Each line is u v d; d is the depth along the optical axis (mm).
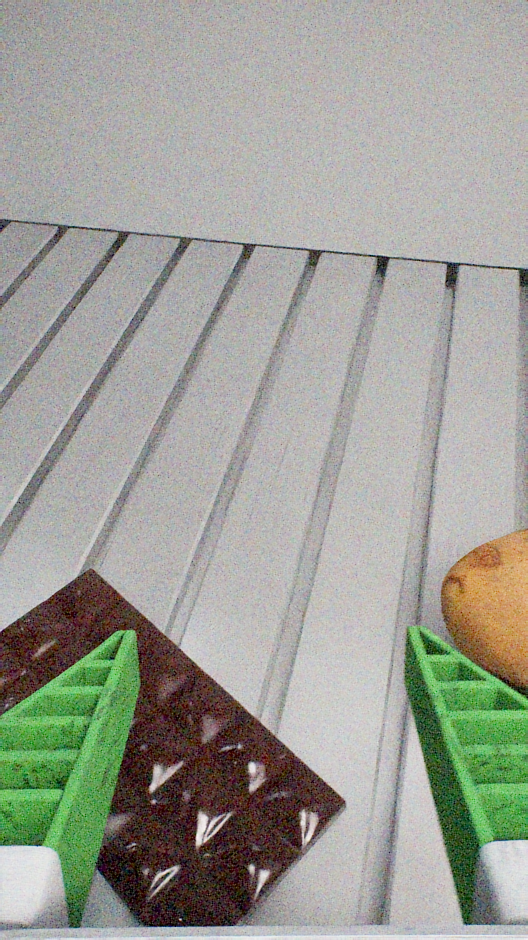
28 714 144
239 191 545
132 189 563
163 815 273
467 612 289
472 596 289
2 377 464
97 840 133
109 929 90
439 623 333
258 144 518
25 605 345
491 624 282
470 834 114
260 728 294
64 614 335
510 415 429
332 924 253
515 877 103
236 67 487
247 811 274
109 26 487
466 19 440
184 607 357
